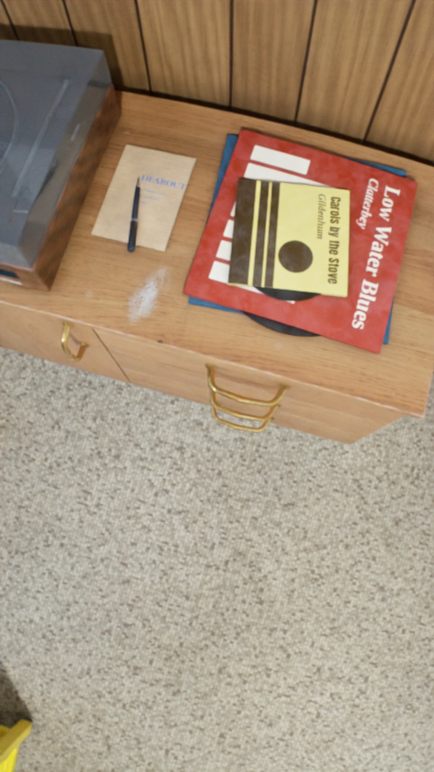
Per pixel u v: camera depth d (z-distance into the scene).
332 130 1.007
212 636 1.504
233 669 1.485
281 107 0.986
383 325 0.896
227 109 1.034
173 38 0.876
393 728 1.439
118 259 0.940
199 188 0.961
